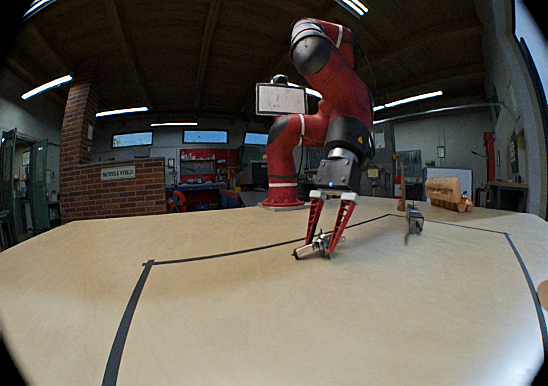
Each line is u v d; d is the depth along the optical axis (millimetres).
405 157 4217
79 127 1306
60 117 1652
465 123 2386
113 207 1763
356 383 65
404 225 404
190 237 374
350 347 97
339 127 272
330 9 1307
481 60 955
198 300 158
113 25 792
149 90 2901
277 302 163
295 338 114
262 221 543
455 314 84
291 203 752
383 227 407
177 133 4971
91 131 1632
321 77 254
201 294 169
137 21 1058
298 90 770
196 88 3089
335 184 261
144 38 1426
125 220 518
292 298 169
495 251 137
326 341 107
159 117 4442
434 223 382
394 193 2715
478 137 2122
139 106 2844
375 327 111
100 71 1428
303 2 1362
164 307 135
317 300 163
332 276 208
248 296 173
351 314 134
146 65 2054
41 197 1153
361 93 270
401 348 81
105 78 1798
